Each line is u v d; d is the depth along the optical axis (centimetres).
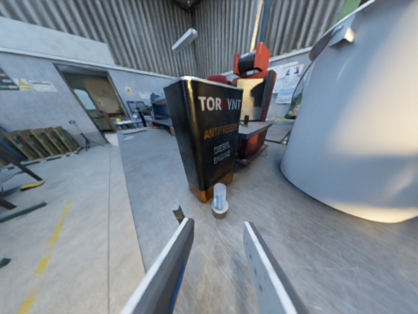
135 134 68.1
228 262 10.8
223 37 304.6
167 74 362.7
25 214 97.0
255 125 26.1
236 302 8.4
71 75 382.4
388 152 10.0
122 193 121.7
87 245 74.3
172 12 310.1
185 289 9.1
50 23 182.6
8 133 171.7
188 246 6.2
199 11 322.4
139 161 32.4
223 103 11.2
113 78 268.8
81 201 111.4
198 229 13.8
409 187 10.1
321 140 14.7
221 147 14.3
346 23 9.7
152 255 11.4
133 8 251.5
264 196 18.7
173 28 326.3
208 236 13.1
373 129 10.2
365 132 10.7
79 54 217.6
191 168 14.1
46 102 209.2
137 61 295.3
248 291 9.0
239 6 249.4
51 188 131.0
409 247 11.1
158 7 284.3
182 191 20.3
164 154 37.0
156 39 308.4
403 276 9.2
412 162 9.2
